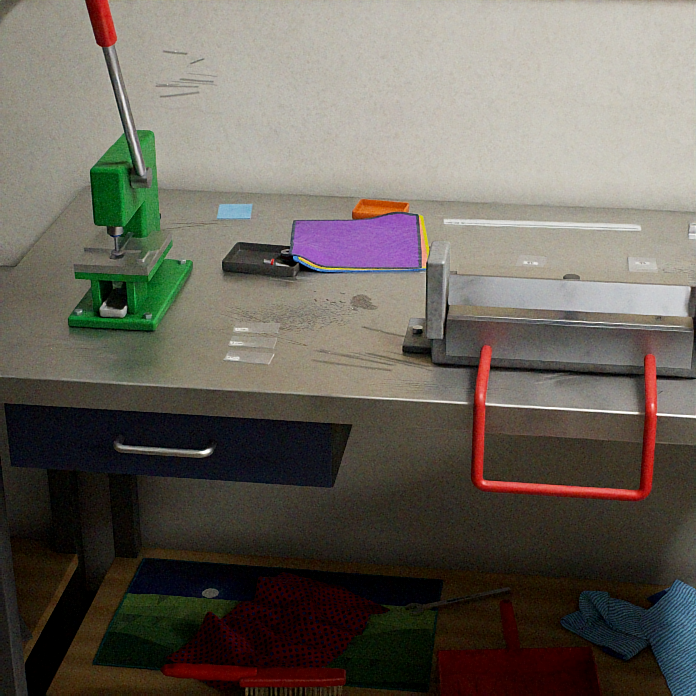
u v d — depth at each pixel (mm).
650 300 1969
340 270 2308
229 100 2556
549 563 2837
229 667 2466
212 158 2602
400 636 2653
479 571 2865
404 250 2371
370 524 2855
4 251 2728
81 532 2910
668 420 1911
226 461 2057
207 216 2519
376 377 2003
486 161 2539
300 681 2455
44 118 2614
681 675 2547
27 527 2963
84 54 2558
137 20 2522
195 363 2043
